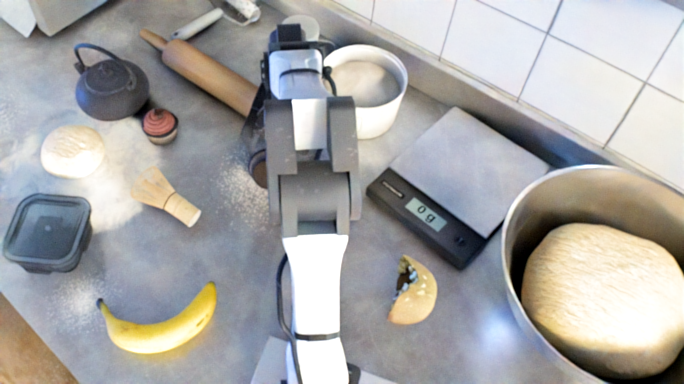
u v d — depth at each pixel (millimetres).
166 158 1092
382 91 1093
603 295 802
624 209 921
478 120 1110
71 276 956
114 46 1280
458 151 1036
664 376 791
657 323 783
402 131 1111
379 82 1103
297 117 631
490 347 864
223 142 1110
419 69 1136
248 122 983
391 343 873
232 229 997
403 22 1121
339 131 600
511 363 848
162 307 919
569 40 907
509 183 993
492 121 1087
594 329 785
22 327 1824
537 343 780
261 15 1325
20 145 1123
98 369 865
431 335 878
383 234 982
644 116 892
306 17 1167
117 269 961
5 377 1731
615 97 909
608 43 865
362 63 1140
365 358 861
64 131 1081
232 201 1030
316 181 599
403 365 853
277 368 847
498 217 955
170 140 1105
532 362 847
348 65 1135
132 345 857
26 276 959
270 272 947
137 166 1084
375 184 1008
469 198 978
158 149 1105
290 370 679
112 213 1024
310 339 654
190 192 1045
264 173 1009
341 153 598
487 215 958
